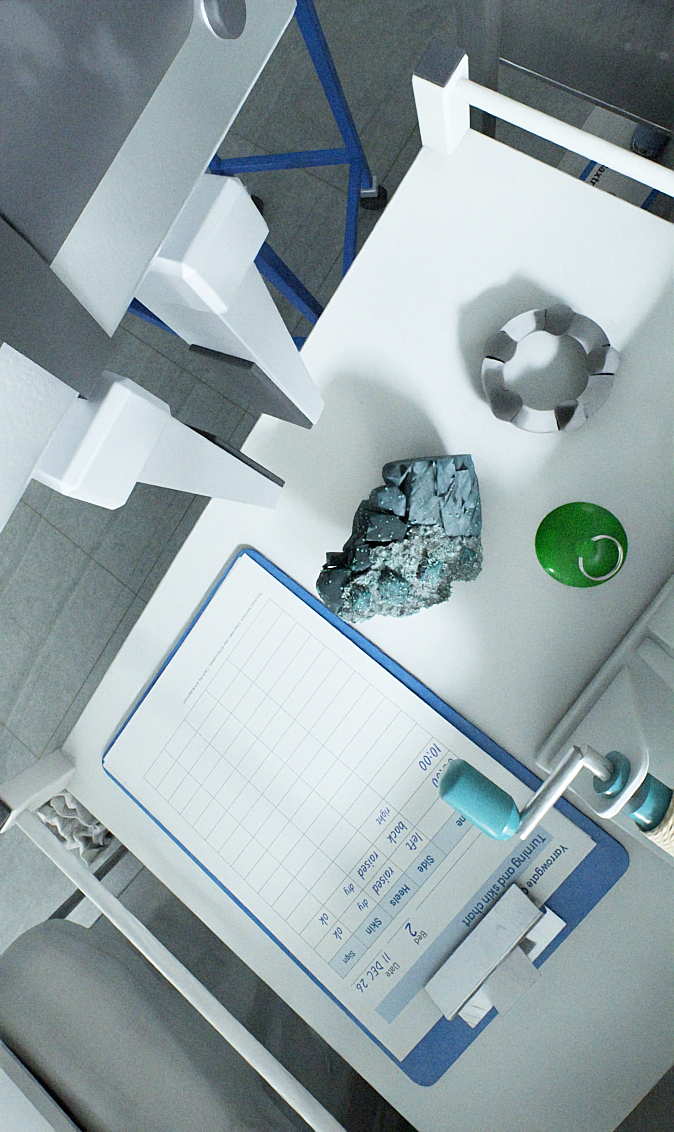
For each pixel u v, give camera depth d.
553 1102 0.315
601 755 0.234
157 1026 0.447
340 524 0.351
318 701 0.349
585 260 0.313
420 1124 0.335
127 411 0.070
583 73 0.367
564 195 0.317
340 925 0.344
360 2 1.218
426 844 0.330
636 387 0.306
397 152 1.194
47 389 0.057
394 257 0.343
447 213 0.334
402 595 0.288
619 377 0.308
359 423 0.348
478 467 0.328
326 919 0.346
